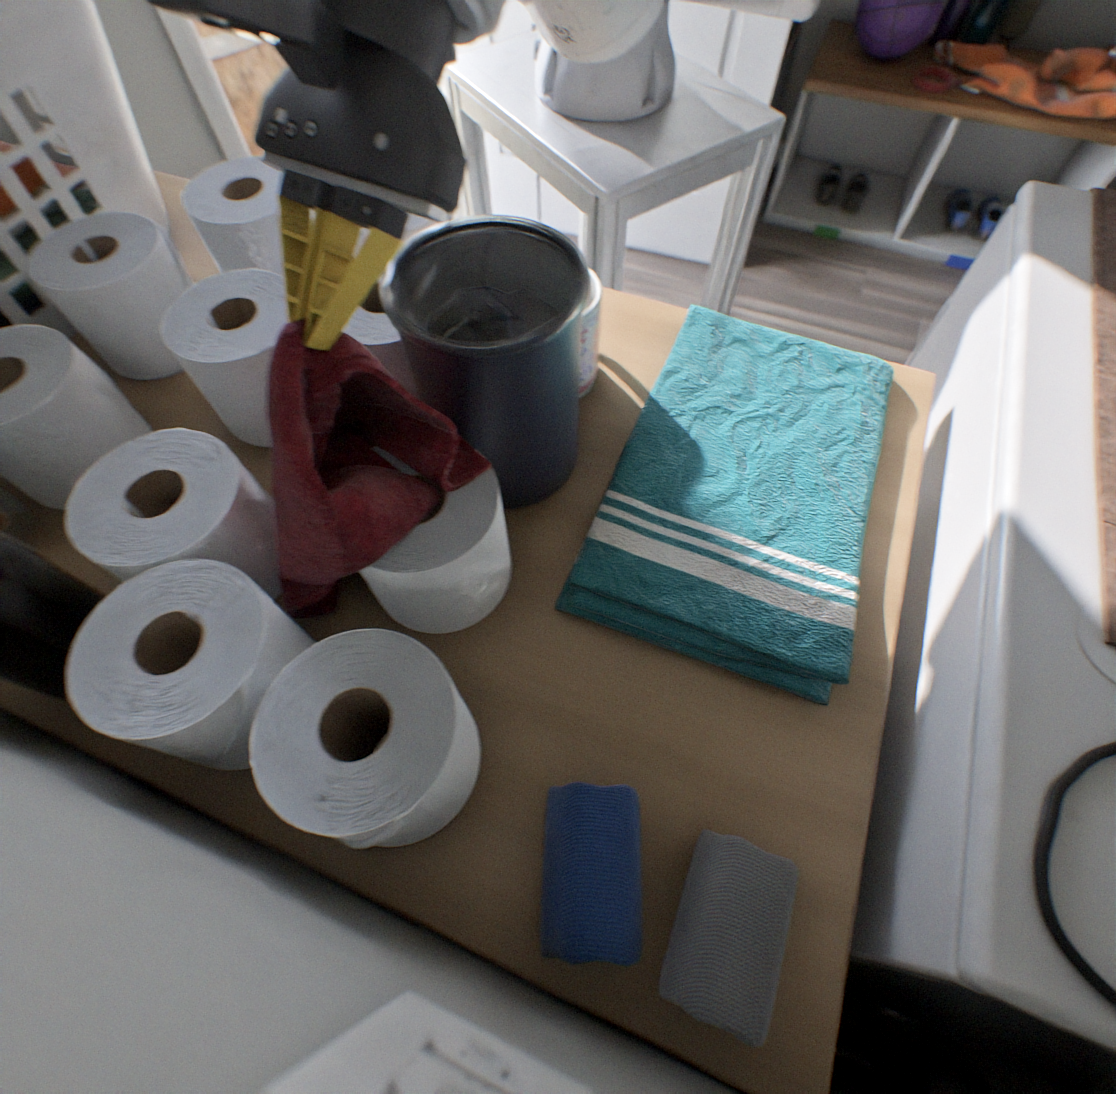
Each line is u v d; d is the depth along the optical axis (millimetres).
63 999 118
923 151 2016
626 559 450
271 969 185
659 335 597
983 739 340
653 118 828
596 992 340
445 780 318
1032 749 330
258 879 293
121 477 397
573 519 494
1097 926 290
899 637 505
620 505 472
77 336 608
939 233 2011
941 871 335
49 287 492
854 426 510
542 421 414
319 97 273
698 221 1919
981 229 1963
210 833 350
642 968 345
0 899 147
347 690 325
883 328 1876
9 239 519
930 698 416
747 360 551
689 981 303
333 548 338
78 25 504
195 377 472
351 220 282
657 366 577
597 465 520
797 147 2224
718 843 337
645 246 2056
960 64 1713
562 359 382
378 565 363
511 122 844
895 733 450
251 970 177
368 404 406
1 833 192
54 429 445
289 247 307
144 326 533
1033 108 1630
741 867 323
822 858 371
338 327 305
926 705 418
